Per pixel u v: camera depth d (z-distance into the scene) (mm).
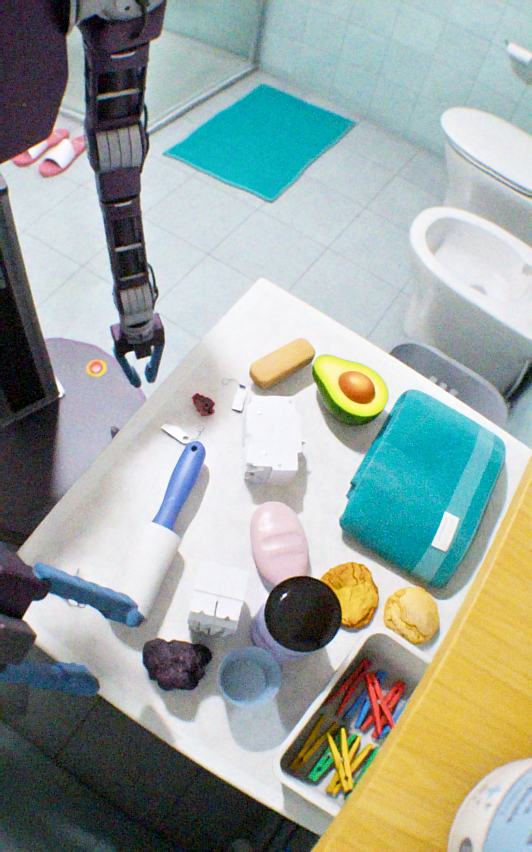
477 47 1946
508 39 1841
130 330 1118
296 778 597
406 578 727
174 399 792
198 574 600
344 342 868
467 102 2179
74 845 766
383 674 659
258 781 600
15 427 1374
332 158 2348
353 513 715
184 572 696
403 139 2496
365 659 664
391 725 624
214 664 654
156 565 648
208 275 1974
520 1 1679
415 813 282
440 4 1876
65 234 1984
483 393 1617
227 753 611
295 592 583
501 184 1818
